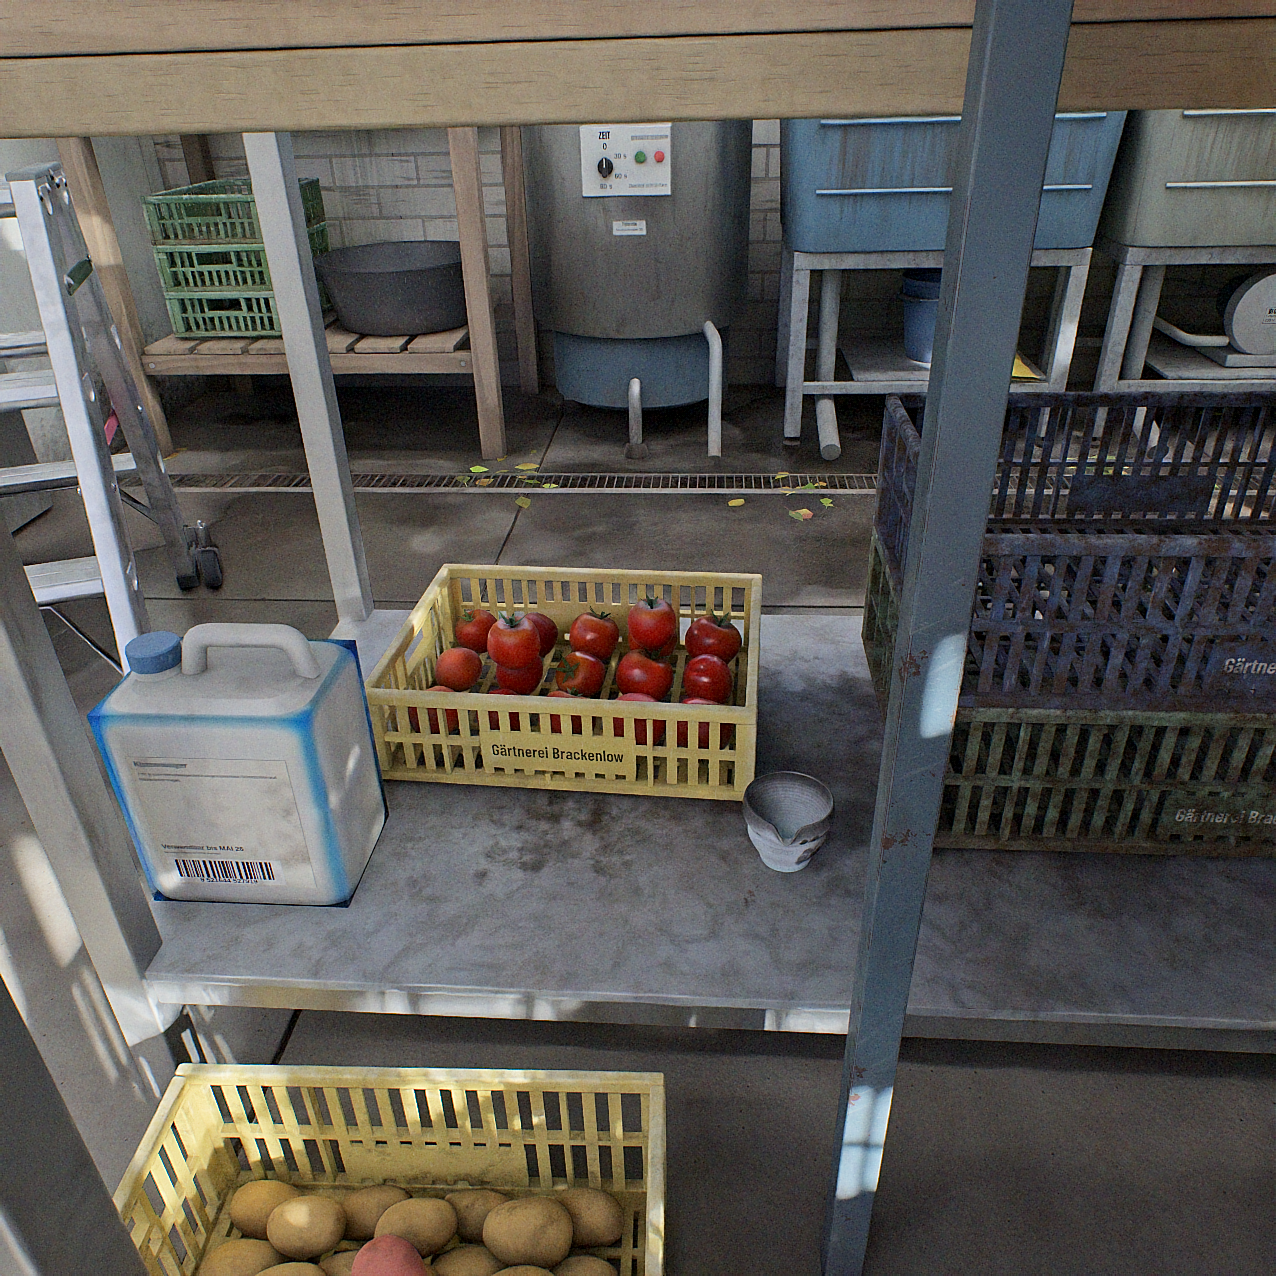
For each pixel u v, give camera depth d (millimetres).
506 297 3003
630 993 809
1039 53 371
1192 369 2473
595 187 2154
